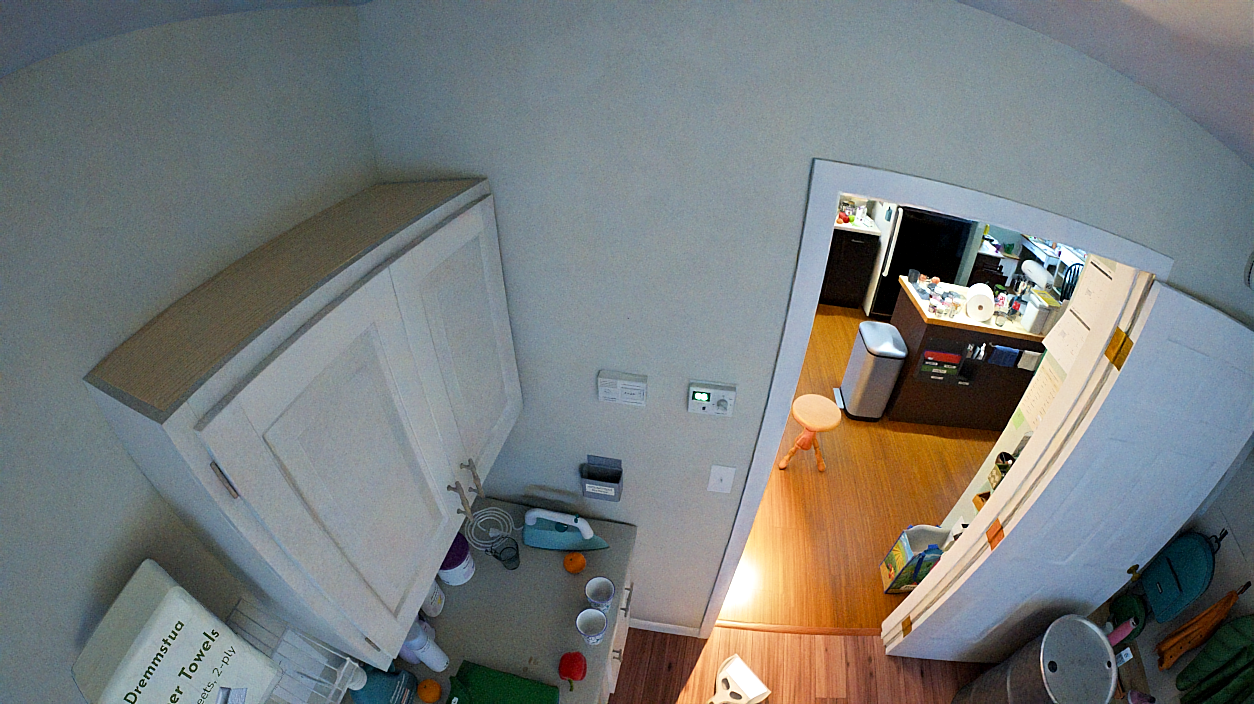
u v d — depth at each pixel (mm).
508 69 774
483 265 913
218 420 345
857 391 3074
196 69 426
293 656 733
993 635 1472
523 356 1178
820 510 2564
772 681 1762
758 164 799
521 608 1240
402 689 924
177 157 447
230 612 587
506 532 1447
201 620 379
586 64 749
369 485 605
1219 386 593
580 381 1188
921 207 766
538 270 1024
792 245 875
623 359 1121
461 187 842
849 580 2165
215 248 561
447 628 1167
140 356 380
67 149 257
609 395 1151
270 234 676
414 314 685
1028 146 628
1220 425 632
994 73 577
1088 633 1045
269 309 458
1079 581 1142
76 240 307
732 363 1065
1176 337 632
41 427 269
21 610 177
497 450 1068
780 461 2838
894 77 644
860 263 4193
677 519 1451
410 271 659
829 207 800
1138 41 270
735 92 731
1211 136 397
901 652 1734
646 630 2013
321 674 813
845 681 1713
